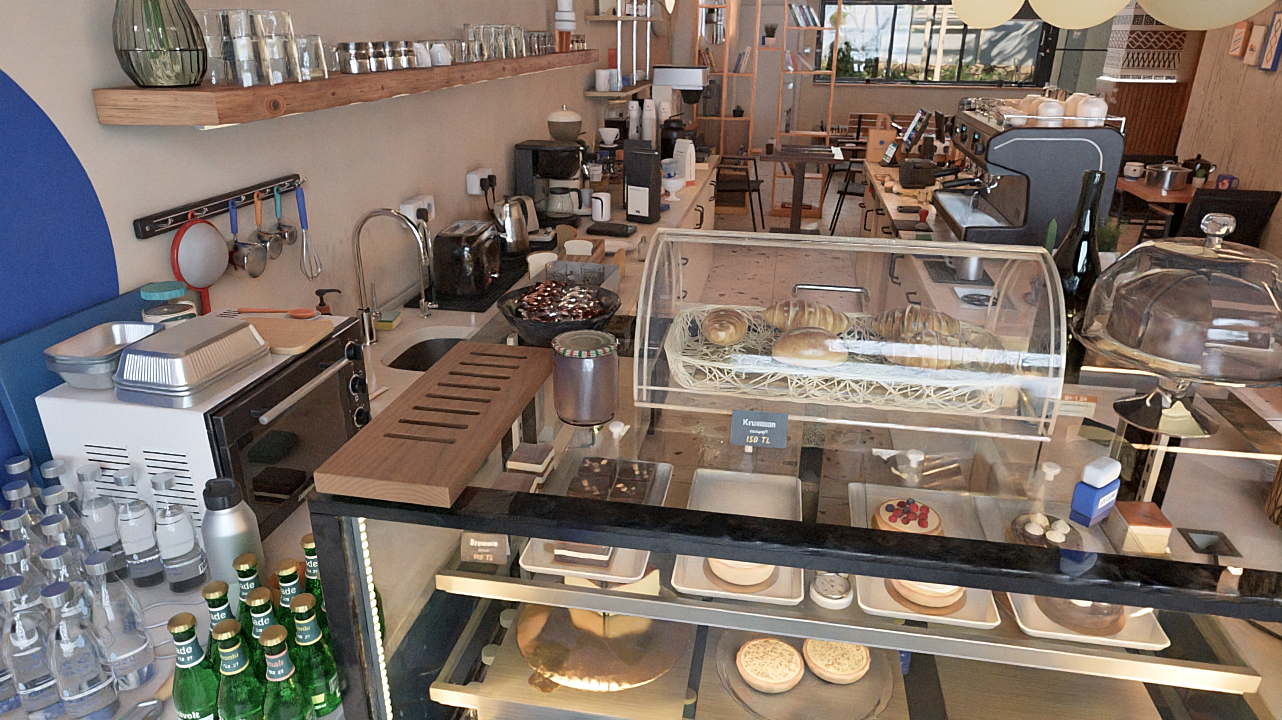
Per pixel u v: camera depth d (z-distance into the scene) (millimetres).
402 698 1255
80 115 1400
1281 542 1447
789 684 1174
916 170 4644
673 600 1135
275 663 965
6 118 1268
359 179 2328
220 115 1401
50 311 1370
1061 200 3011
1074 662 1051
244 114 1464
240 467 1273
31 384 1318
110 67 1453
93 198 1438
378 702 1072
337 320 1605
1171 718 1341
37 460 1326
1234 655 1062
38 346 1331
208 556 1173
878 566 830
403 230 2621
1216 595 782
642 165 3633
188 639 1008
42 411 1274
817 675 1206
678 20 7772
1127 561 830
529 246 3122
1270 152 5197
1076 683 1213
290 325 1536
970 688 1202
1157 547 1248
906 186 4580
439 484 887
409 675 1274
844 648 1231
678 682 1207
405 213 2588
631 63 6038
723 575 1159
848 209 8377
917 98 10992
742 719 1144
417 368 2434
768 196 8974
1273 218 5112
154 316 1428
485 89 3225
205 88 1458
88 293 1443
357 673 1020
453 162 2971
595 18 4614
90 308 1434
